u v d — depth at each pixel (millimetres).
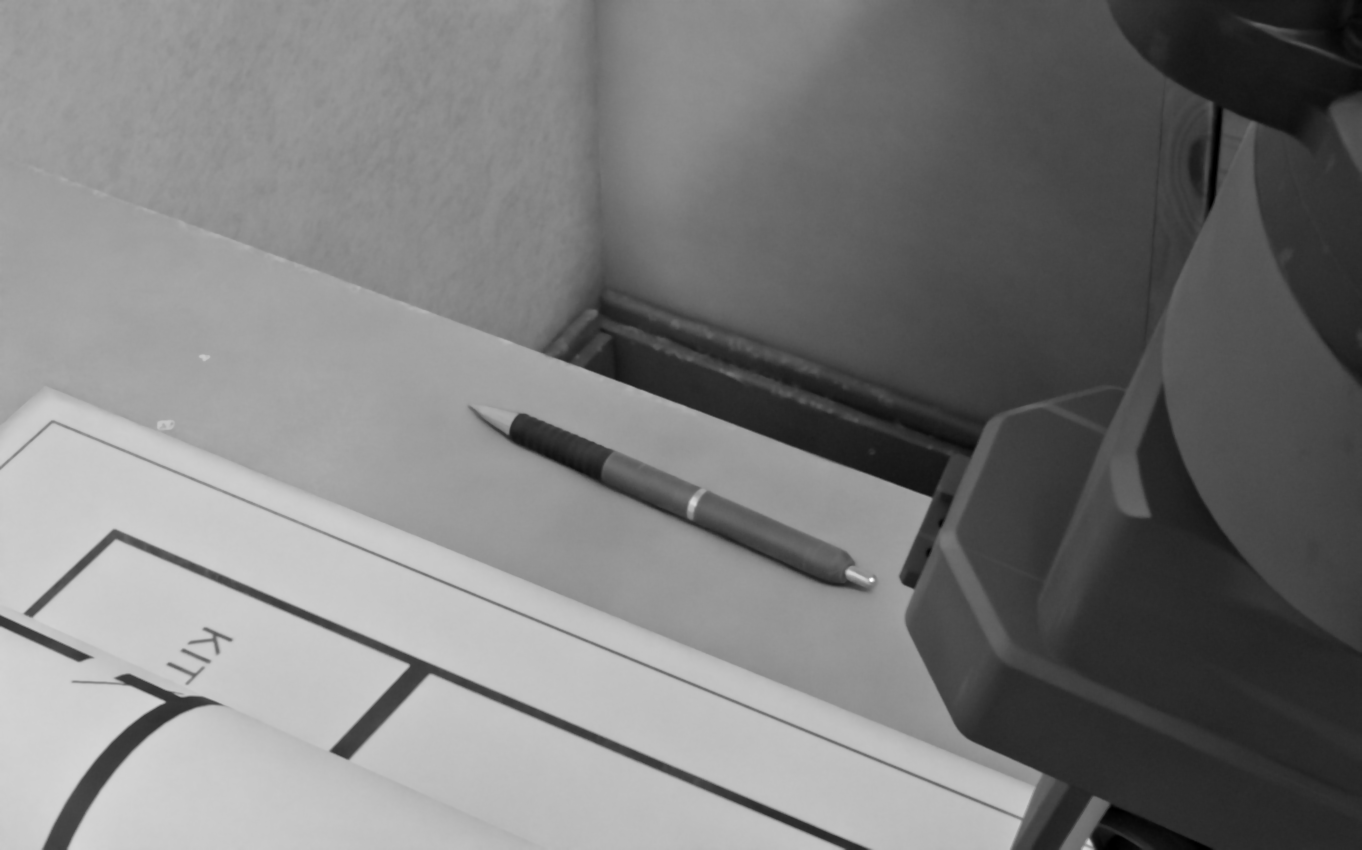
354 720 960
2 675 883
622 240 2056
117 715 867
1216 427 436
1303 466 420
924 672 948
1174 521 460
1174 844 541
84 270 1131
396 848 822
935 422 1963
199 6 1652
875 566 983
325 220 1806
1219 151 1227
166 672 983
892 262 1931
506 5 1885
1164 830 540
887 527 995
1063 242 1844
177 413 1070
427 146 1865
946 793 912
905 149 1878
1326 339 407
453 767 942
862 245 1938
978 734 510
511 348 1076
